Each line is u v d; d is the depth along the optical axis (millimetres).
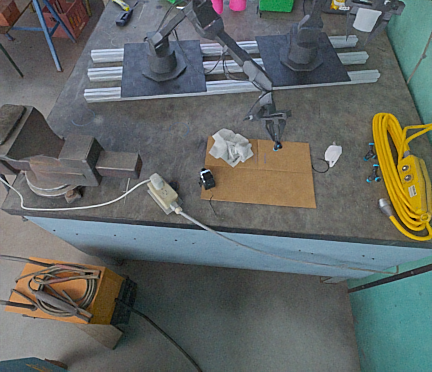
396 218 913
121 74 1203
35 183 898
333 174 996
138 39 1381
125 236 1090
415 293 1130
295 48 1183
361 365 1488
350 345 1551
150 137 1067
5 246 1796
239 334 1567
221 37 884
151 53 1123
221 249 1174
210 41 1385
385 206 900
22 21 3086
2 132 751
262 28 1450
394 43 1416
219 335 1562
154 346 1529
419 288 1110
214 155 1016
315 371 1486
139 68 1200
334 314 1630
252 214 909
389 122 1088
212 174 981
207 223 890
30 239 1823
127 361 1492
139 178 971
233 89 1188
